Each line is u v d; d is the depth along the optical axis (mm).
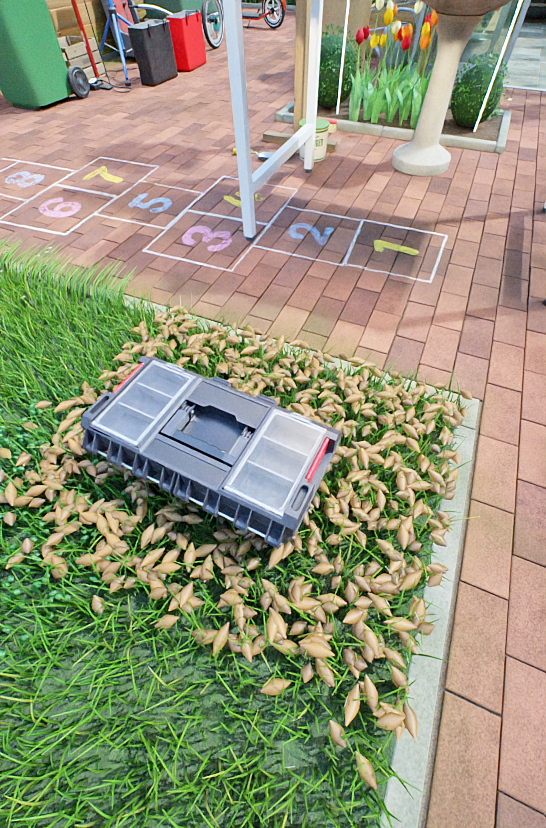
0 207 1772
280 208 1767
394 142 2251
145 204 1787
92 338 1220
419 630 681
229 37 1074
